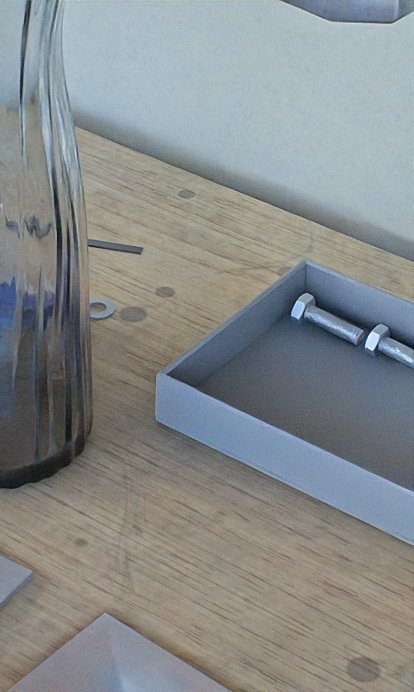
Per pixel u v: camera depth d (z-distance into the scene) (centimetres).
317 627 61.1
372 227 85.6
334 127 84.4
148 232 81.7
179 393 68.3
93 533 64.5
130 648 59.4
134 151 87.9
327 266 80.0
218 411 67.5
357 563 63.9
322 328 75.3
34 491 66.3
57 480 66.9
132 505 65.9
